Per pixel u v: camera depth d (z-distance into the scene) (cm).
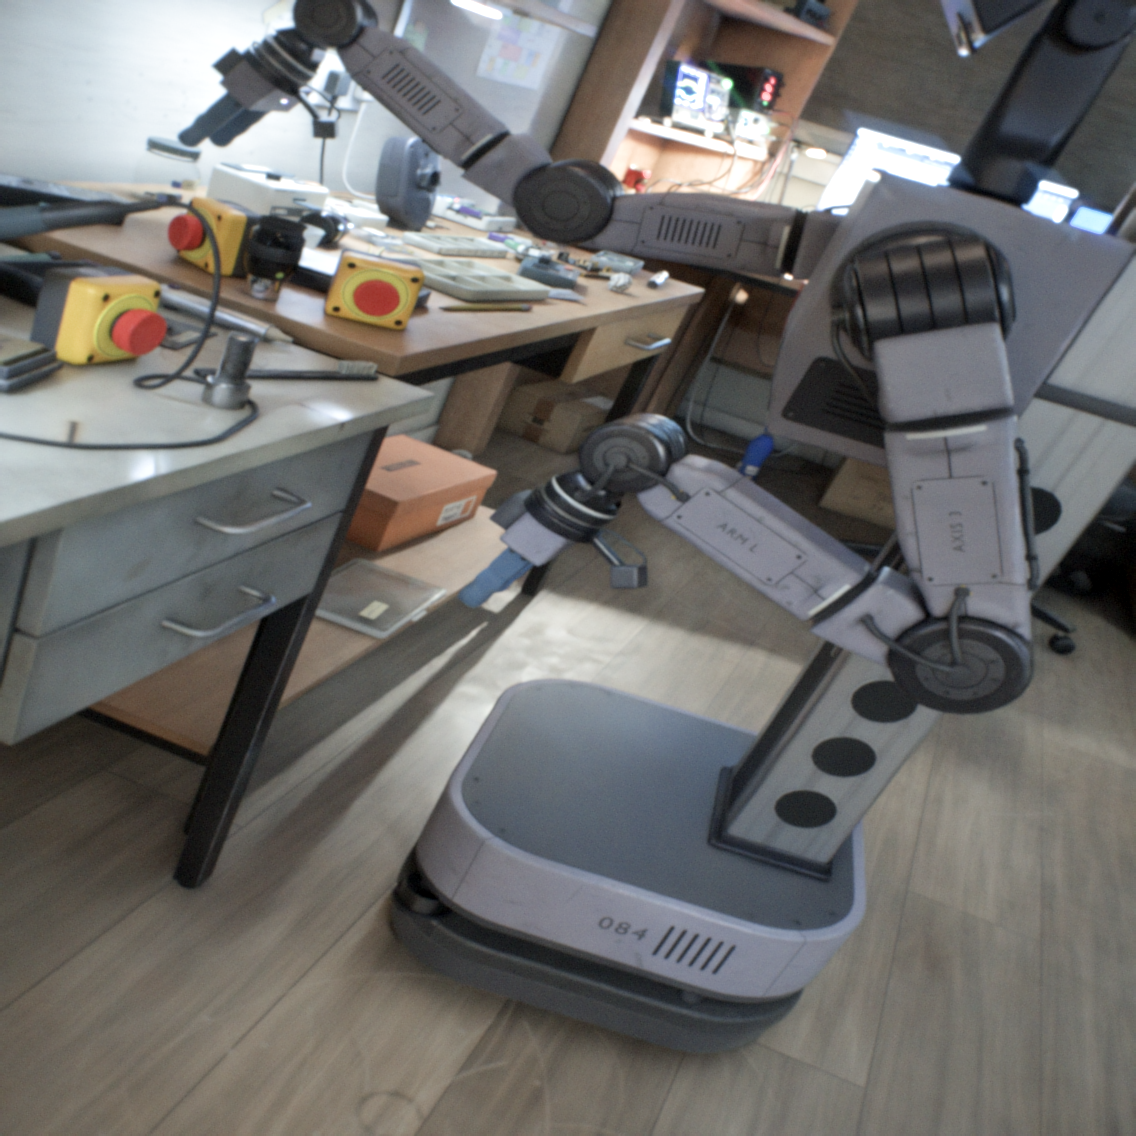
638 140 310.2
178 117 155.1
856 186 324.1
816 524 333.6
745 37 315.3
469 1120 116.6
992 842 195.2
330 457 98.6
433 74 124.3
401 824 156.9
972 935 169.1
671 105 272.4
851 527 340.3
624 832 127.8
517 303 147.5
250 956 128.4
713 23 309.7
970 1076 141.9
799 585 94.9
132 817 143.8
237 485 86.9
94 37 135.3
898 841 187.4
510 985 127.8
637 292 182.5
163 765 154.7
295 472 94.3
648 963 122.3
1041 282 92.5
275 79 125.6
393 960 133.7
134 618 84.7
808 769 124.4
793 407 102.8
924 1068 141.0
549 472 311.4
